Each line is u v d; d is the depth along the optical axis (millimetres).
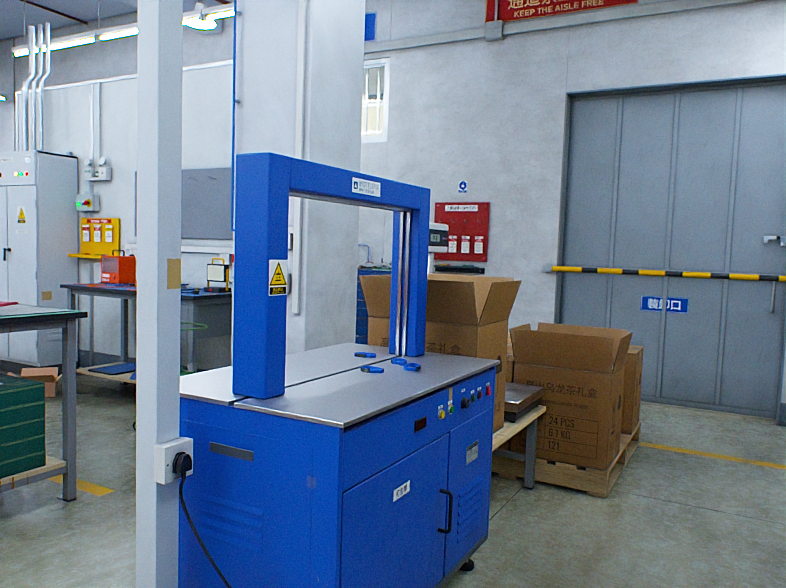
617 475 3285
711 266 4750
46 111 5472
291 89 3586
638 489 3147
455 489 2020
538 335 3106
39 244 5060
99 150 5146
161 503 1508
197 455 1616
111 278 4763
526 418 2861
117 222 5087
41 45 5390
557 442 3112
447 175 5568
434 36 5512
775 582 2278
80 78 7813
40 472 2650
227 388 1690
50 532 2474
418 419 1745
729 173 4663
